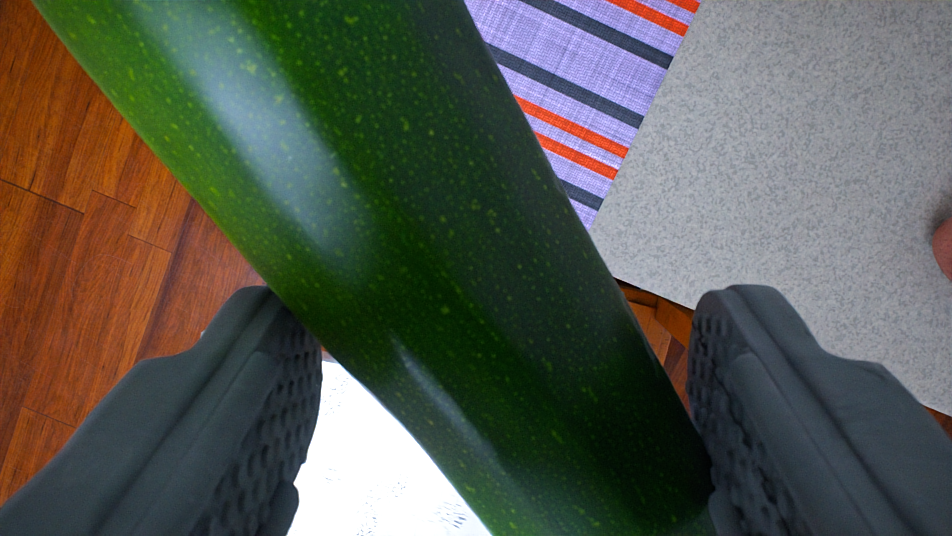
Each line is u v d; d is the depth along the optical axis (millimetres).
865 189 405
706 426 103
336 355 91
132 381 79
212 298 1329
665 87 402
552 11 398
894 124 399
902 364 417
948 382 417
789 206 408
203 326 1337
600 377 88
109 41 75
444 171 80
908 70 395
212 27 71
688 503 93
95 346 1353
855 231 408
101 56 78
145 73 75
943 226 380
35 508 60
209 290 1327
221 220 86
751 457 84
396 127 77
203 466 68
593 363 88
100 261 1329
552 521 90
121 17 72
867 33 393
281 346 96
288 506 92
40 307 1348
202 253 1318
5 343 1361
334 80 74
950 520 56
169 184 1303
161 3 71
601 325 90
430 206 79
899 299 412
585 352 88
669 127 405
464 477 92
